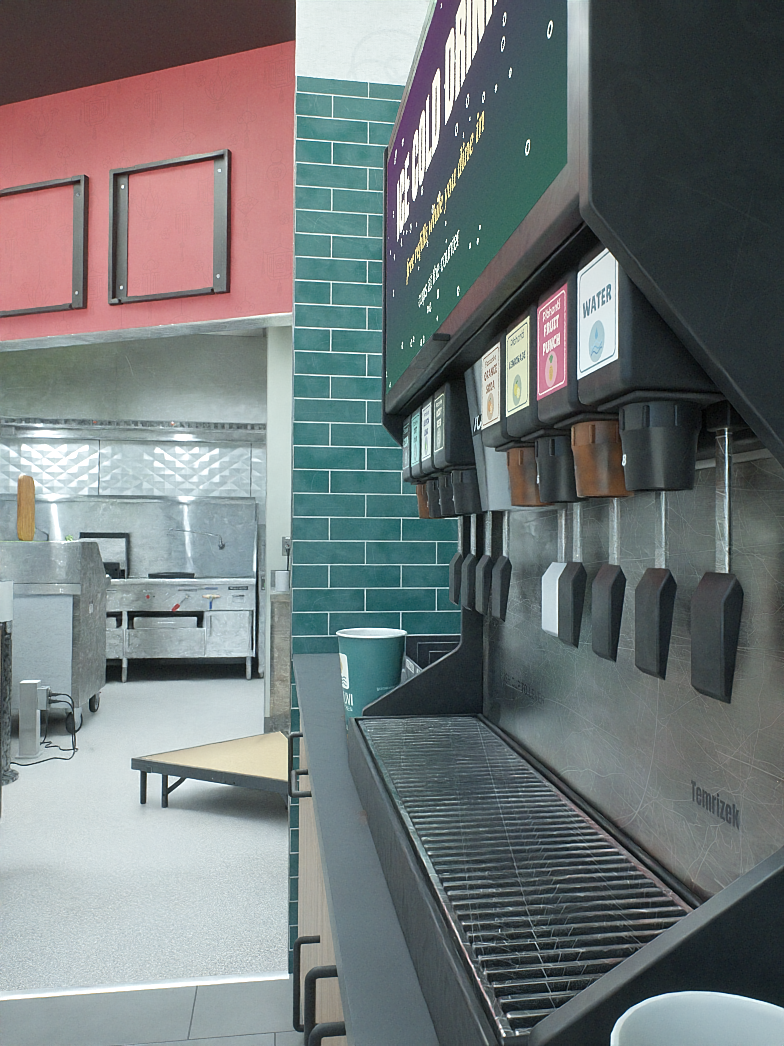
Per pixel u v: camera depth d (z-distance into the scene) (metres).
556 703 0.843
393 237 1.048
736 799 0.515
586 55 0.391
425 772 0.855
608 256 0.428
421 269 0.843
